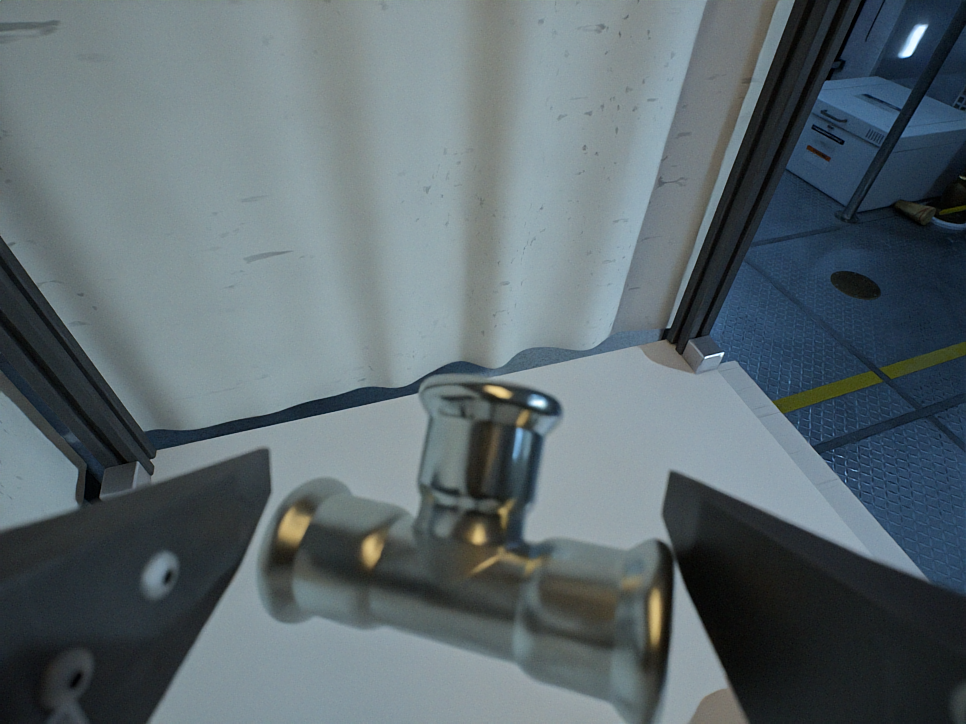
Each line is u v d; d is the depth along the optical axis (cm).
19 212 32.7
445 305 50.3
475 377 9.8
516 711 34.3
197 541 7.8
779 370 167.3
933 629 5.1
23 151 30.1
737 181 45.0
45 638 5.4
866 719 5.6
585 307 54.0
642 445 49.5
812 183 256.8
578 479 46.8
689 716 34.3
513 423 9.8
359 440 49.2
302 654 36.4
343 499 11.0
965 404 159.0
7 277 31.1
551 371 56.0
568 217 47.0
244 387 47.8
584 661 8.2
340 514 10.5
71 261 35.6
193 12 28.1
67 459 43.6
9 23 26.0
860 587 5.9
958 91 364.7
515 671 36.0
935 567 122.6
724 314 186.1
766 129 40.7
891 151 212.1
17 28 26.2
